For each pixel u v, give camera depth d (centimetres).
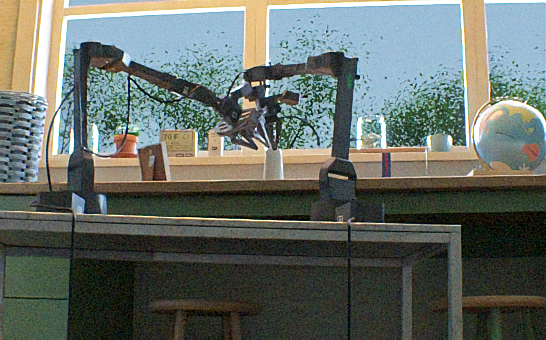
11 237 222.0
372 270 294.2
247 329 295.2
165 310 250.0
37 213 195.2
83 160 217.0
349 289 195.9
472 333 285.5
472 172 243.3
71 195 201.6
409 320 242.9
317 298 294.5
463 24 319.8
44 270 245.8
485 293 287.8
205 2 334.7
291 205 243.4
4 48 329.3
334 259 244.6
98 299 266.8
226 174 306.3
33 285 245.2
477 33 318.4
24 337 242.3
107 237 218.0
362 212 207.3
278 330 293.9
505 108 273.9
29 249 236.6
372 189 237.6
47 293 244.2
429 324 288.0
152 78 236.1
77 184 218.0
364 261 245.3
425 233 203.3
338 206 219.9
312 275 296.4
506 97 282.8
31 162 269.1
